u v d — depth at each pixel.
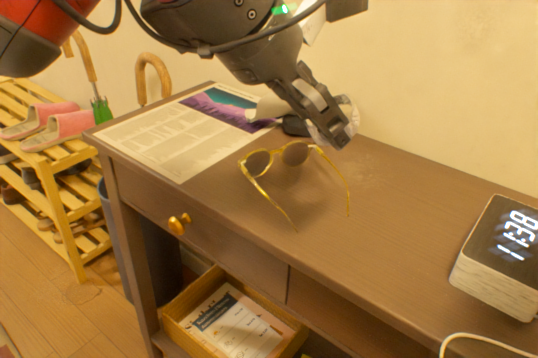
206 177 0.638
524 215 0.505
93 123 1.330
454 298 0.457
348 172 0.660
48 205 1.332
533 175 0.620
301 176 0.647
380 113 0.739
